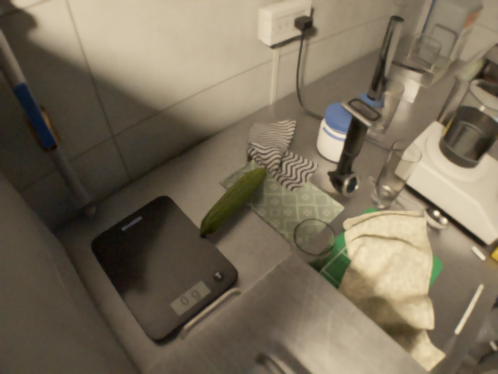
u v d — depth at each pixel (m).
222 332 0.287
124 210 0.578
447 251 0.534
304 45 0.743
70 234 0.540
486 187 0.535
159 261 0.496
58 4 0.336
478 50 1.019
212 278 0.482
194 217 0.572
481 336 1.000
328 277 0.502
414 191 0.621
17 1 0.301
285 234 0.552
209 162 0.658
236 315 0.298
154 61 0.496
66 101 0.427
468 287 0.489
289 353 0.276
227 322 0.293
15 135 0.396
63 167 0.444
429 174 0.565
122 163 0.581
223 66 0.611
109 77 0.455
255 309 0.302
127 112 0.521
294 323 0.294
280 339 0.284
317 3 0.675
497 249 0.514
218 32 0.548
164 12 0.449
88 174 0.537
